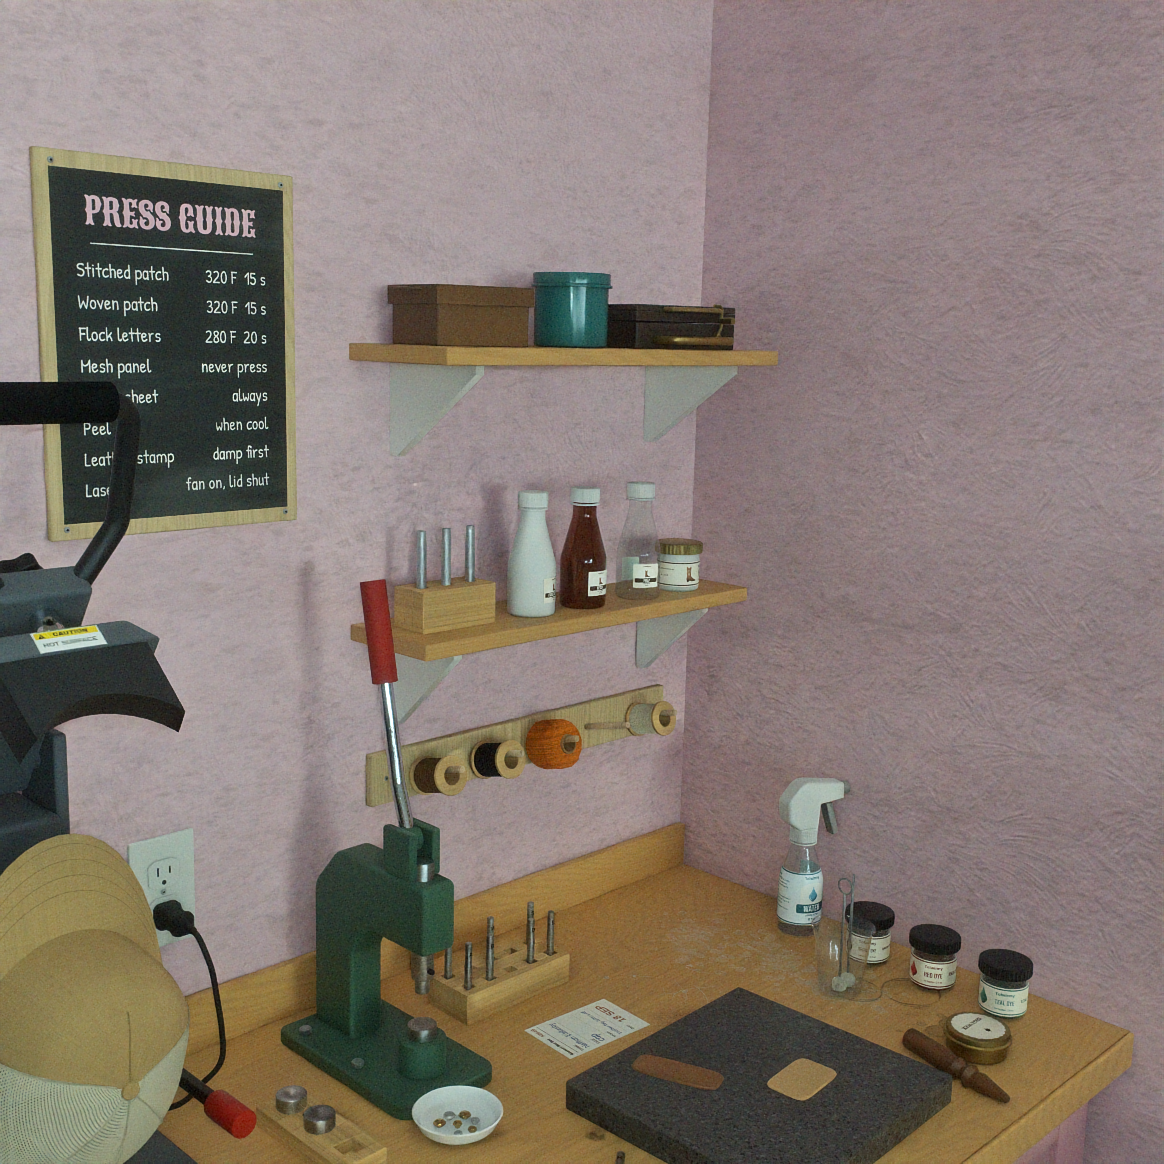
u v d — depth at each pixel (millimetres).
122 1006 1010
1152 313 1423
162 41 1258
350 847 1417
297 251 1389
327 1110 1271
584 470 1725
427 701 1598
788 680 1803
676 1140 1244
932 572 1636
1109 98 1430
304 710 1477
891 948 1711
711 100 1786
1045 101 1478
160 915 1365
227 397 1346
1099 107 1438
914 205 1599
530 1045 1457
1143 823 1490
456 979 1526
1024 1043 1489
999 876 1619
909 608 1663
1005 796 1601
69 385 989
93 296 1237
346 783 1531
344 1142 1247
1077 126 1457
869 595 1701
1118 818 1509
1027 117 1493
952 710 1637
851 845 1762
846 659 1735
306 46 1363
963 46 1536
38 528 1242
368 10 1407
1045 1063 1450
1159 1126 1517
